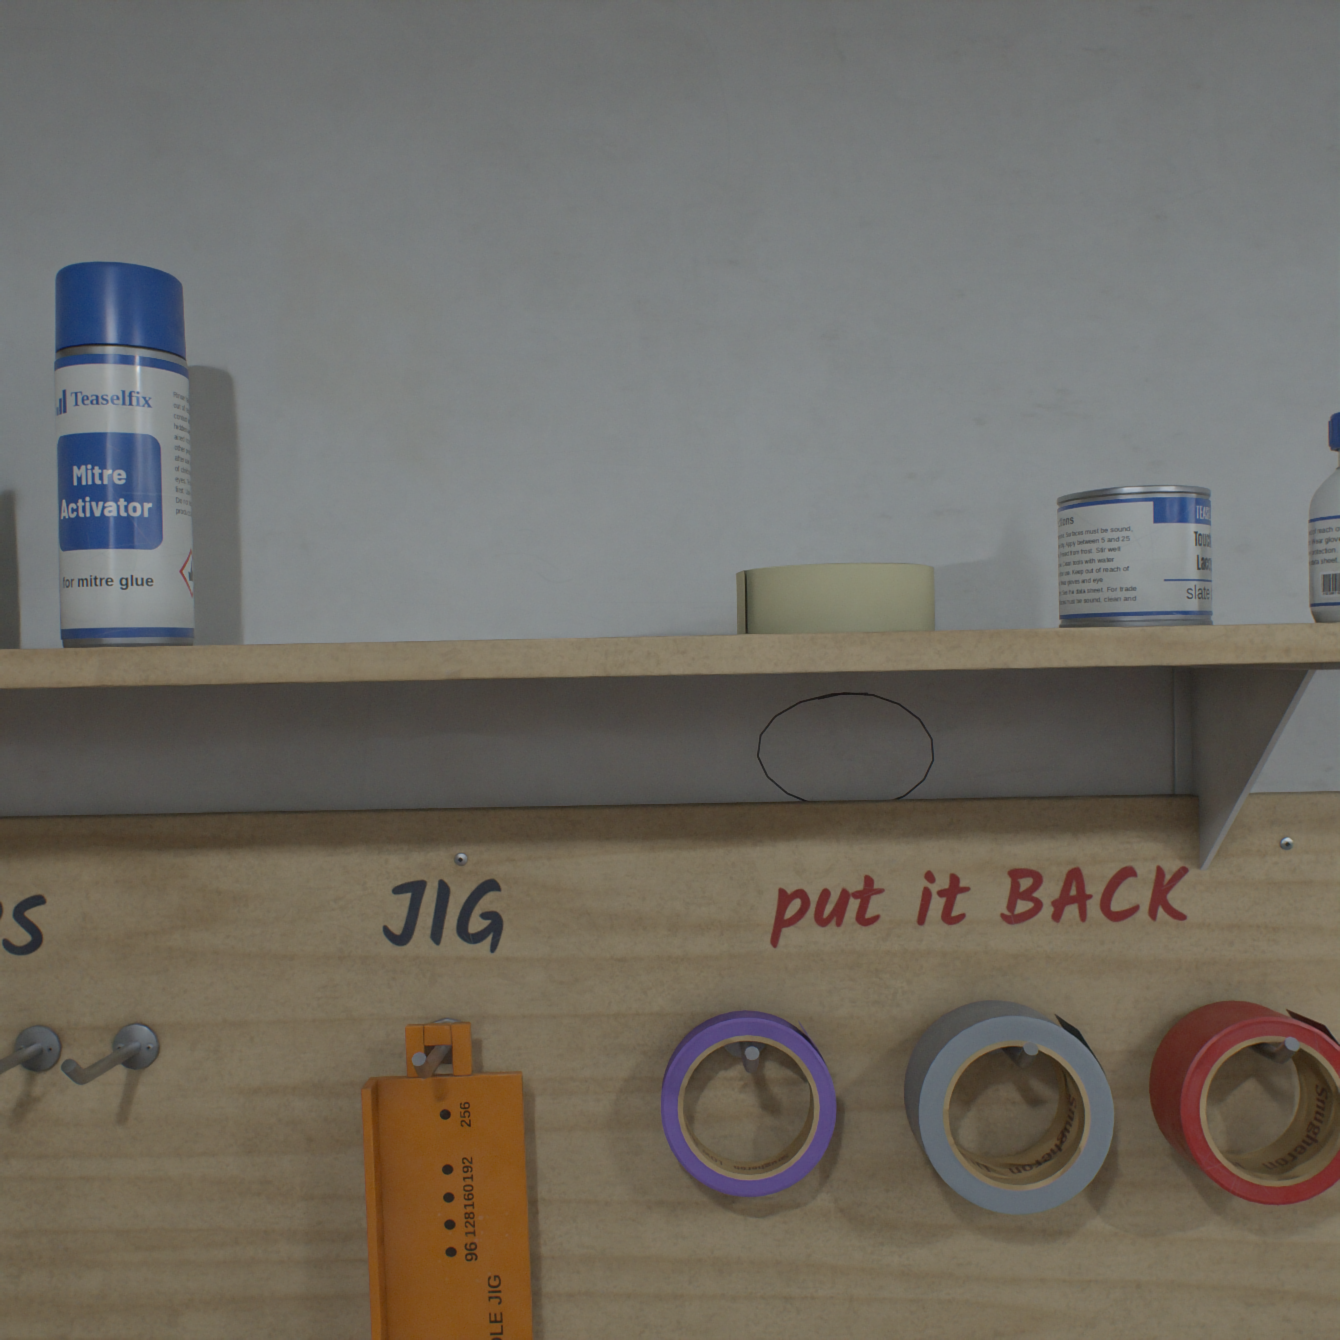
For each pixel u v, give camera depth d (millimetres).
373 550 809
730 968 794
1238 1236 793
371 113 807
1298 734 806
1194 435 804
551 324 807
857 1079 794
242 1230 798
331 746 811
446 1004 795
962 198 804
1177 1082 736
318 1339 798
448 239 807
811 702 808
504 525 808
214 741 811
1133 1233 793
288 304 808
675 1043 794
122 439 669
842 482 806
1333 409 804
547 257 807
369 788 811
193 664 588
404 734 810
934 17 803
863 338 806
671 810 793
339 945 796
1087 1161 724
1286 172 803
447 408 808
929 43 804
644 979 794
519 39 806
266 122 808
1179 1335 793
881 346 806
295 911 796
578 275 807
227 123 808
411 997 795
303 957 796
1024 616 806
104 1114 798
